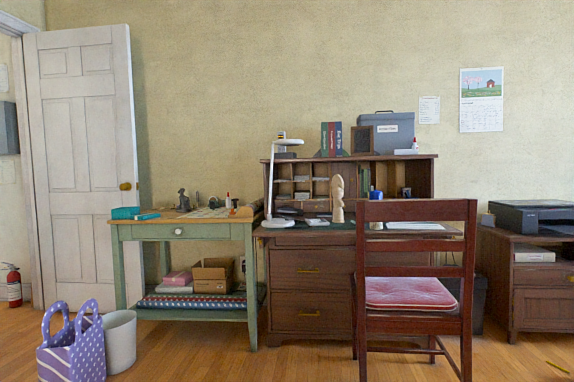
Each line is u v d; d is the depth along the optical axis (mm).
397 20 1955
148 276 2241
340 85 2017
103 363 1398
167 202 2189
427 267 1053
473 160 1966
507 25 1894
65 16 2171
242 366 1489
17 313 2129
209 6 2066
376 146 1756
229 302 1712
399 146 1744
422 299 1136
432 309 1103
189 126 2136
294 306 1620
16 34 2013
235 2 2048
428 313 1099
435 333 1082
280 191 2058
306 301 1612
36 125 2041
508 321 1579
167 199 2187
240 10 2048
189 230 1597
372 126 1616
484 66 1923
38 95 2024
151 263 2232
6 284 2349
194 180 2158
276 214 1780
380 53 1979
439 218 1009
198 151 2141
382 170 1983
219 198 2081
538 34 1880
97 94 1966
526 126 1922
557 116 1900
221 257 2176
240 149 2111
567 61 1874
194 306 1714
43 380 1152
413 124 1729
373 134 1606
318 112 2042
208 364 1512
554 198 1934
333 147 1766
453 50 1934
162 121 2152
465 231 1018
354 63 1999
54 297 2112
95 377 1334
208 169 2143
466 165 1972
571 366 1422
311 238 1587
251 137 2098
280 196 1832
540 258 1602
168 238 1613
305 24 2013
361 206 1032
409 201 1018
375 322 1108
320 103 2037
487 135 1948
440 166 1989
